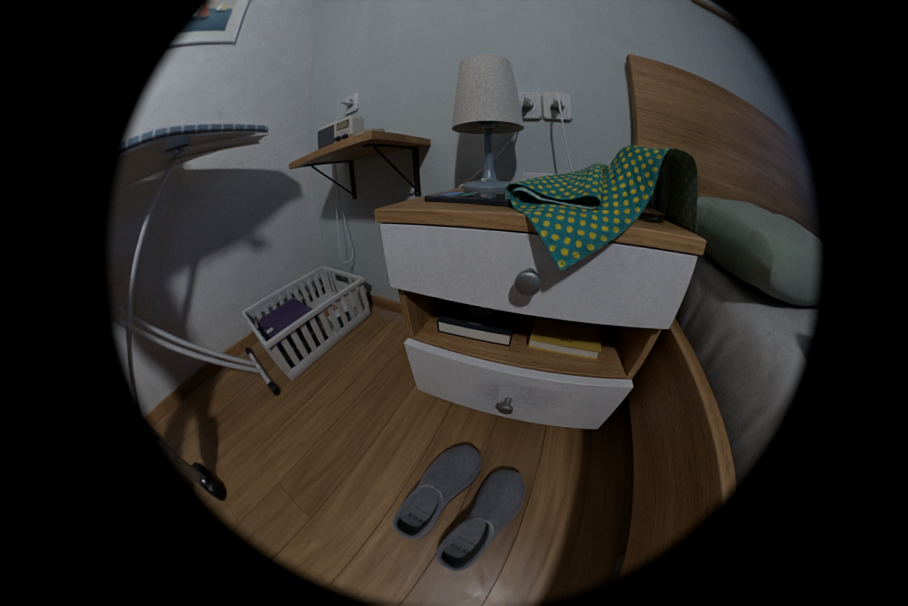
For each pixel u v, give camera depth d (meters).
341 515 0.177
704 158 0.291
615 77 0.355
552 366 0.323
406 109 0.615
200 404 0.237
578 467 0.301
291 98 0.656
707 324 0.170
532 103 0.481
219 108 0.335
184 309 0.321
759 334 0.066
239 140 0.387
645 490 0.096
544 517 0.199
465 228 0.262
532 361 0.340
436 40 0.479
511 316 0.421
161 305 0.210
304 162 0.520
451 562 0.107
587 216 0.204
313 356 0.628
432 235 0.282
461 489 0.278
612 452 0.307
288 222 0.836
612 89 0.376
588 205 0.216
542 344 0.362
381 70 0.581
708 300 0.183
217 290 0.490
